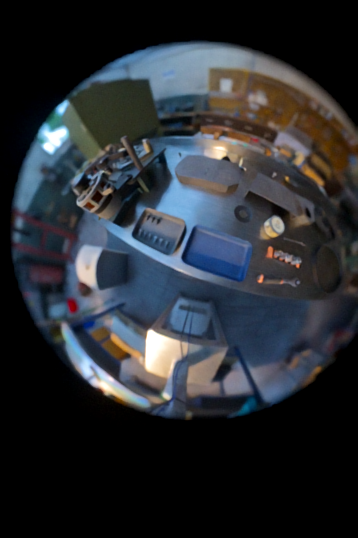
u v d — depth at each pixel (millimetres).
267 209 311
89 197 153
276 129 887
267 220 279
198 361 219
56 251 744
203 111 1155
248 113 970
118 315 654
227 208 312
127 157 250
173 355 233
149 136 744
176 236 280
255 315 813
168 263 258
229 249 264
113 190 204
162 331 310
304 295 192
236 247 265
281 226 250
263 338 659
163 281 999
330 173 754
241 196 329
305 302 745
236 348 629
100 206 201
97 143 307
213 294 944
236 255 258
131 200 317
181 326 629
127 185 374
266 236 277
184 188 344
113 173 268
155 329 307
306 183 334
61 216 692
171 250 266
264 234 279
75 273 933
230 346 672
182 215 306
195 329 618
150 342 257
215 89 730
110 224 306
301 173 419
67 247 918
